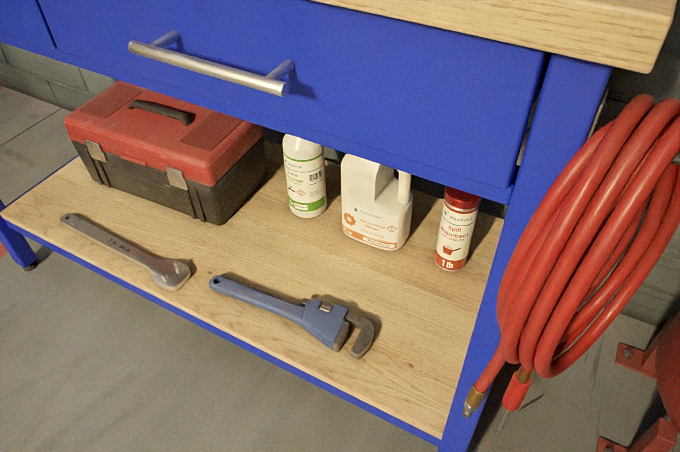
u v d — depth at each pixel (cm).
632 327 119.1
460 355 92.3
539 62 34.9
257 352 97.2
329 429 103.5
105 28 54.5
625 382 109.6
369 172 97.6
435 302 100.5
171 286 102.2
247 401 107.9
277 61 46.0
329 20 40.7
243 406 107.1
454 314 98.5
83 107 117.2
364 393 87.5
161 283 102.8
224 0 44.5
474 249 109.9
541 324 41.3
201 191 108.6
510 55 35.5
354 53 41.5
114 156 114.5
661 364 88.6
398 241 107.8
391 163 49.1
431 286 103.2
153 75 55.6
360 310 99.4
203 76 51.9
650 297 114.4
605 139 35.5
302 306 97.5
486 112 39.2
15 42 67.5
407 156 45.6
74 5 54.6
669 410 85.5
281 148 135.3
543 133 39.1
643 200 34.9
